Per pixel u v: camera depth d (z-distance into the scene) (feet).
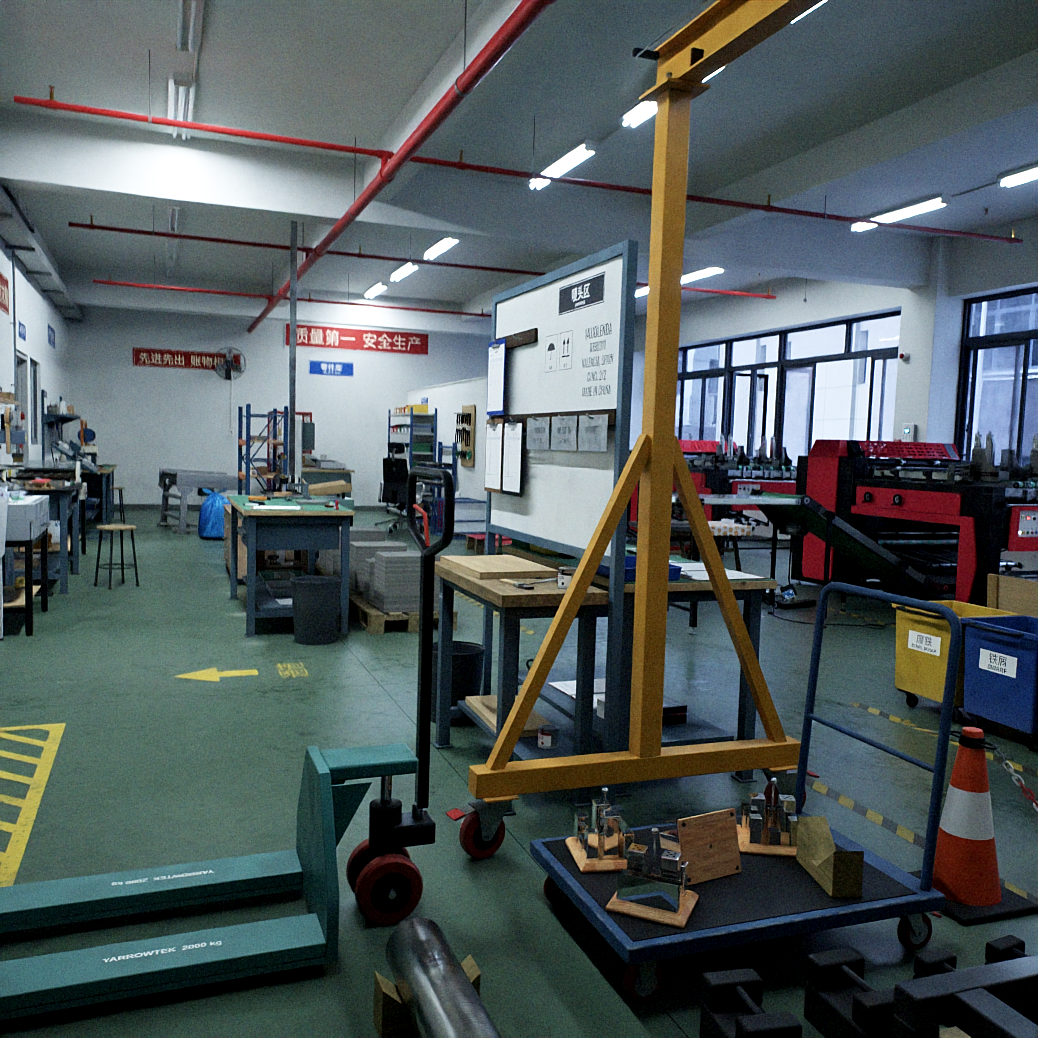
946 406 34.242
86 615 21.654
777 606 25.412
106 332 50.598
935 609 8.128
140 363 51.286
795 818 8.641
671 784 11.883
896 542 28.124
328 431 55.157
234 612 22.549
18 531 19.075
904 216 29.952
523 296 13.607
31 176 23.788
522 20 13.098
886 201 29.201
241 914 8.345
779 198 25.607
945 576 25.910
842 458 28.281
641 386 56.303
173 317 51.695
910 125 21.207
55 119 23.871
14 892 8.080
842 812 11.163
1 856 9.358
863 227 31.647
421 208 27.296
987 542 23.463
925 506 25.271
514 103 21.766
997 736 14.467
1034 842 10.517
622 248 10.627
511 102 21.710
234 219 34.304
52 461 40.474
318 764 8.012
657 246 9.745
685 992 7.367
